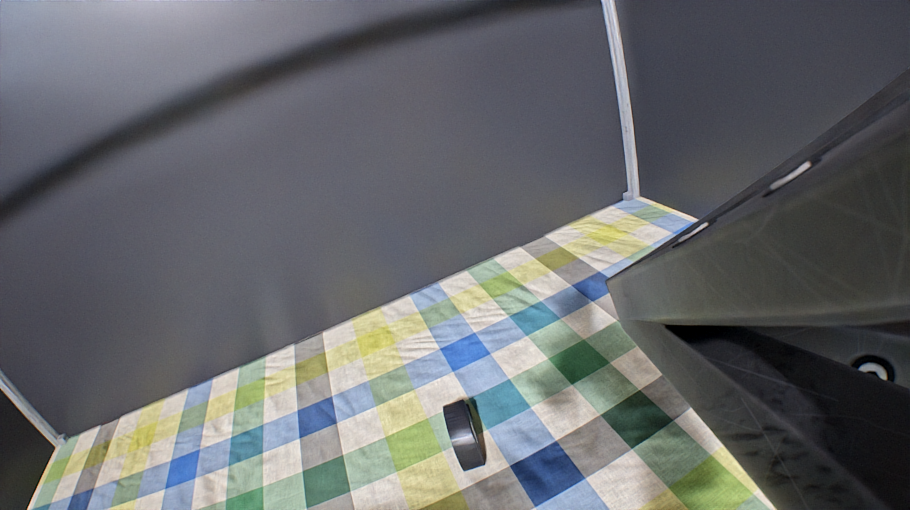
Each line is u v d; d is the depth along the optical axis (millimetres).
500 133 793
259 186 664
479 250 875
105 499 500
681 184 812
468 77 727
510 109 781
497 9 695
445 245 841
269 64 597
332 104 660
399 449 515
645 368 524
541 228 912
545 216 904
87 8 443
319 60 624
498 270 843
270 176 666
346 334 781
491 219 857
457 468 469
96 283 600
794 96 492
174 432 628
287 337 786
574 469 427
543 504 400
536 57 758
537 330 655
